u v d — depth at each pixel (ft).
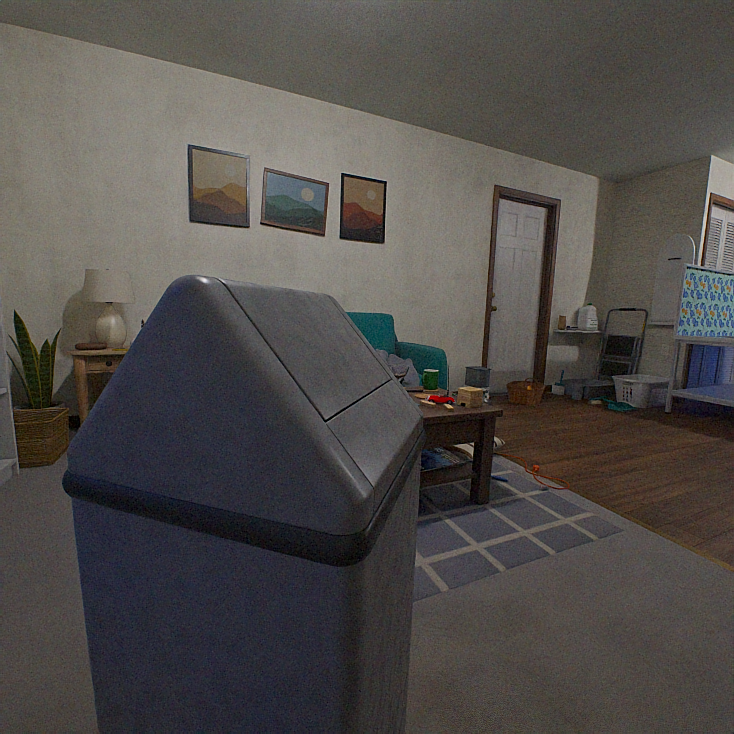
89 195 7.535
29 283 7.343
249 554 1.131
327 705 1.115
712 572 3.904
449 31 6.702
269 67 7.884
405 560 1.792
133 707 1.412
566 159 11.932
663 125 9.551
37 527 4.324
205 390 1.103
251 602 1.153
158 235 8.137
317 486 1.028
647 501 5.485
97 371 6.945
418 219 10.639
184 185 8.199
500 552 4.170
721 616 3.297
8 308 7.262
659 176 12.421
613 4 5.916
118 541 1.308
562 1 5.921
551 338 13.469
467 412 4.854
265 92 8.579
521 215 12.435
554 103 8.840
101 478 1.293
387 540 1.361
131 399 1.200
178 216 8.239
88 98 7.292
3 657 2.677
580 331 13.143
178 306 1.095
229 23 6.651
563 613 3.324
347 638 1.080
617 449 7.738
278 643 1.142
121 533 1.298
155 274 8.221
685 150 10.863
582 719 2.409
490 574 3.818
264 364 1.095
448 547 4.238
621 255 13.721
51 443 5.996
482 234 11.605
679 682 2.668
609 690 2.609
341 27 6.695
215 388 1.091
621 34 6.550
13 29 6.679
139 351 1.164
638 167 12.259
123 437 1.233
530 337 13.377
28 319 7.418
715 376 13.139
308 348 1.394
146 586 1.294
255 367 1.075
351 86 8.492
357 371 1.641
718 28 6.248
